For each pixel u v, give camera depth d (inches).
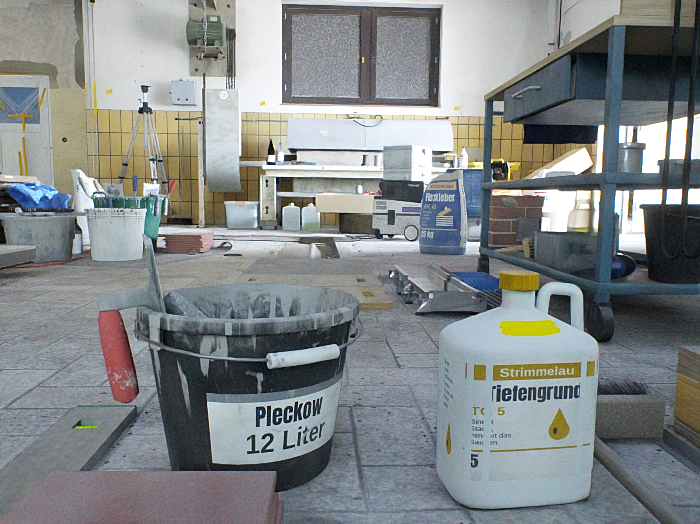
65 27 322.28
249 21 305.59
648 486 27.50
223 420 28.62
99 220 131.94
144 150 309.52
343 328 31.11
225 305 37.95
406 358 55.80
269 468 29.57
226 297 37.99
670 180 61.23
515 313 29.42
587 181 64.75
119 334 29.99
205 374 28.20
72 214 136.65
